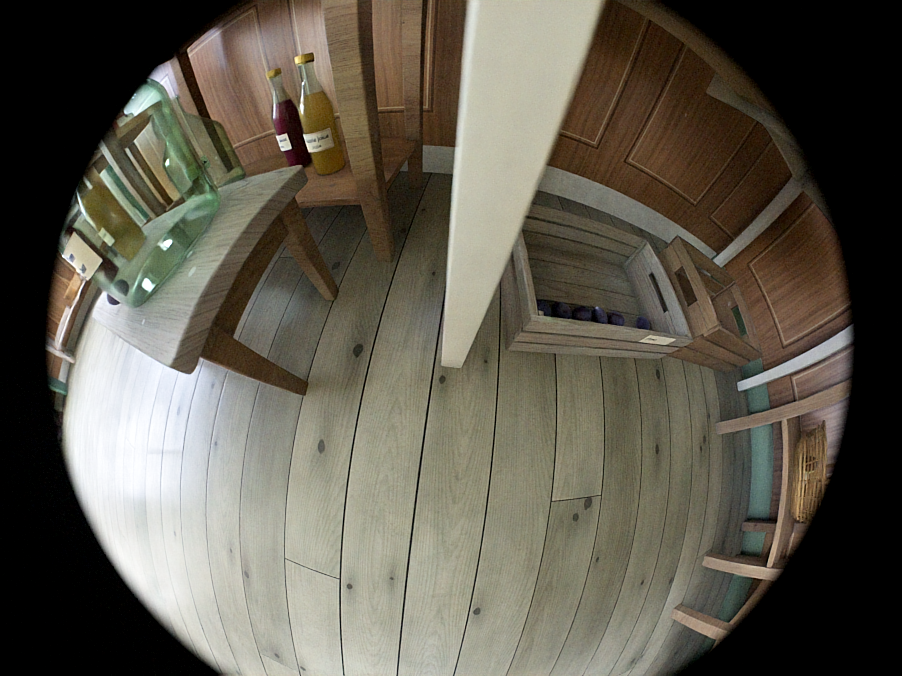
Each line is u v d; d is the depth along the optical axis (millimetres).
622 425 349
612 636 140
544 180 592
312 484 282
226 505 231
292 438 307
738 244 373
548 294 440
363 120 184
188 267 124
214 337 146
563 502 294
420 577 236
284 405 326
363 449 314
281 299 406
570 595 214
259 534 225
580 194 603
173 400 285
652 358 397
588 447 332
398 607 205
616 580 217
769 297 297
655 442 335
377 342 384
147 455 207
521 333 320
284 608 162
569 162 508
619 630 145
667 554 222
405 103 332
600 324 289
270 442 298
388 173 343
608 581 218
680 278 480
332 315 399
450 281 165
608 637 141
